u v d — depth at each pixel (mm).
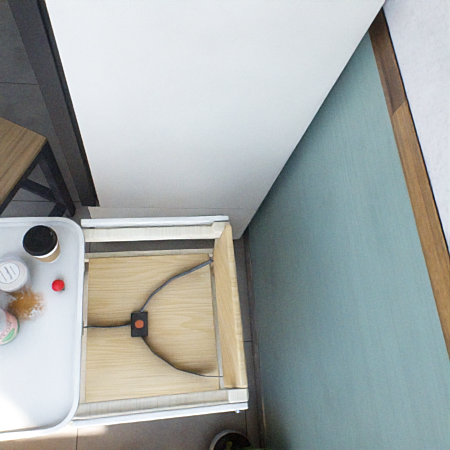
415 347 646
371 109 782
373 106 775
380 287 745
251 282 1666
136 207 1407
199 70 809
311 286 1062
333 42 760
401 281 683
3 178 1158
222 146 1073
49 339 865
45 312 884
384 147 737
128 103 890
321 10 692
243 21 705
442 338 587
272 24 714
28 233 837
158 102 892
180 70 806
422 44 636
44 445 1411
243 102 909
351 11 698
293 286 1195
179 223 1008
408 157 658
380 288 745
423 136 632
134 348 1087
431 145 614
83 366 1271
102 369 1056
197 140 1040
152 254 1207
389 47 714
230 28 717
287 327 1243
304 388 1103
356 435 826
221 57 780
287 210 1254
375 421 757
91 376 1046
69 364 854
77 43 729
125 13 676
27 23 683
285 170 1276
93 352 1068
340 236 903
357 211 830
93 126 960
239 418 1543
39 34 706
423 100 633
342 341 889
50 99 863
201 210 1460
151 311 1130
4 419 799
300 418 1130
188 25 706
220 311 1043
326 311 971
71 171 1150
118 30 707
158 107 908
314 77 846
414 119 654
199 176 1221
